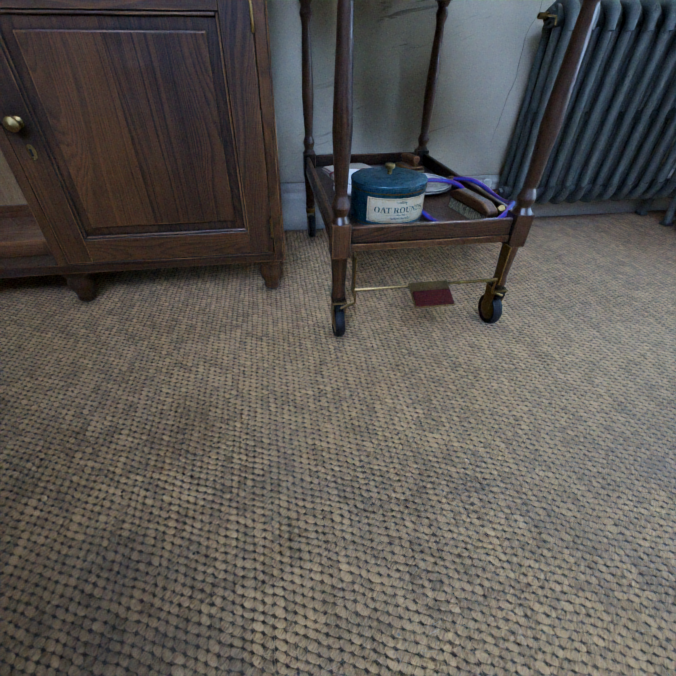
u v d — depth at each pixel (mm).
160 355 841
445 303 784
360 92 1197
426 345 873
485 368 811
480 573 493
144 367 809
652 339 894
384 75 1178
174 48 701
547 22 1054
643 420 698
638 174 1379
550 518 552
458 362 826
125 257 931
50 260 943
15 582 482
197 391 753
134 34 680
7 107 716
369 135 1279
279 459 629
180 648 430
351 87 588
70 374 790
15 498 572
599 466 621
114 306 1000
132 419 695
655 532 536
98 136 769
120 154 794
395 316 967
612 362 828
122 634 440
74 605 462
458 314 975
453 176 1013
